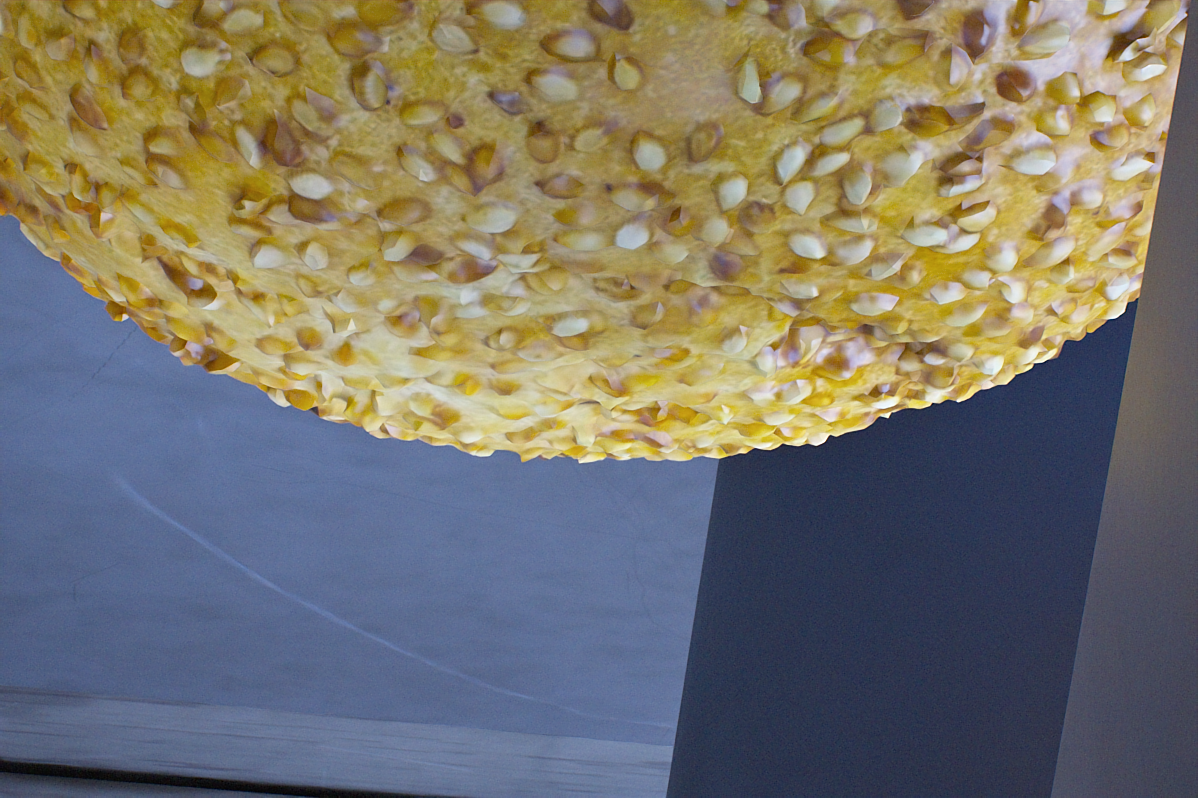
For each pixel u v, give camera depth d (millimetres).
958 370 144
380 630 290
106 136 129
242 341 140
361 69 120
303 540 266
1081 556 200
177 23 122
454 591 280
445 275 130
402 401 144
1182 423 100
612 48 119
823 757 205
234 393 234
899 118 122
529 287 131
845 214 127
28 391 233
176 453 246
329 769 341
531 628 290
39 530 262
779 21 118
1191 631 98
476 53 119
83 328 222
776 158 123
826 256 129
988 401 210
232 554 269
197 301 137
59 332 222
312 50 121
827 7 118
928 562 206
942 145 125
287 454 246
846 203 126
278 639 292
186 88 124
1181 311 101
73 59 127
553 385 140
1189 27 100
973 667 199
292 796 345
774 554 220
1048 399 208
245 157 125
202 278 137
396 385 140
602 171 123
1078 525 201
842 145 123
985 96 124
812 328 141
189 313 140
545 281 131
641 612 286
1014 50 122
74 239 139
